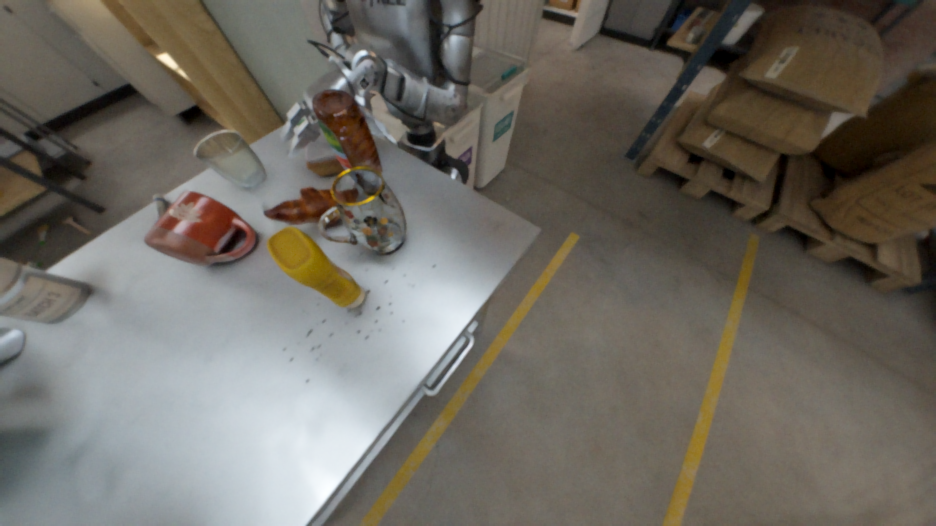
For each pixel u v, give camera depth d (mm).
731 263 1340
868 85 946
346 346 328
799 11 1140
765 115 1192
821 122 1096
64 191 1428
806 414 996
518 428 1005
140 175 1778
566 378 1088
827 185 1451
